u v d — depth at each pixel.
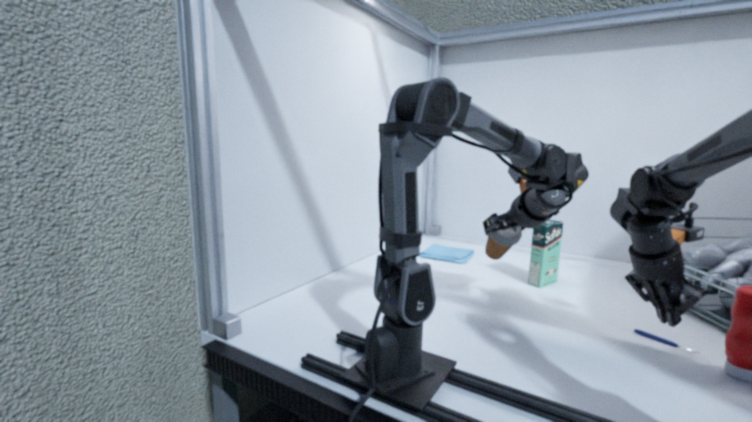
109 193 1.026
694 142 1.148
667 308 0.692
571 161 0.694
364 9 1.103
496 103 1.427
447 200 1.588
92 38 0.953
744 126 0.434
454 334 0.769
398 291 0.549
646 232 0.629
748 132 0.428
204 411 1.366
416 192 0.529
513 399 0.555
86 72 0.951
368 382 0.566
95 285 1.025
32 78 0.867
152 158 1.109
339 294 0.957
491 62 1.414
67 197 0.949
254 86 0.804
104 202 1.019
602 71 1.241
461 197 1.554
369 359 0.517
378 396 0.563
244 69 0.778
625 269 1.209
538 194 0.703
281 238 0.925
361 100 1.144
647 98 1.190
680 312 0.670
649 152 1.209
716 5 1.055
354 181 1.163
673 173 0.556
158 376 1.205
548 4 1.411
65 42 0.909
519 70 1.369
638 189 0.627
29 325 0.917
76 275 0.986
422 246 1.424
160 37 1.087
